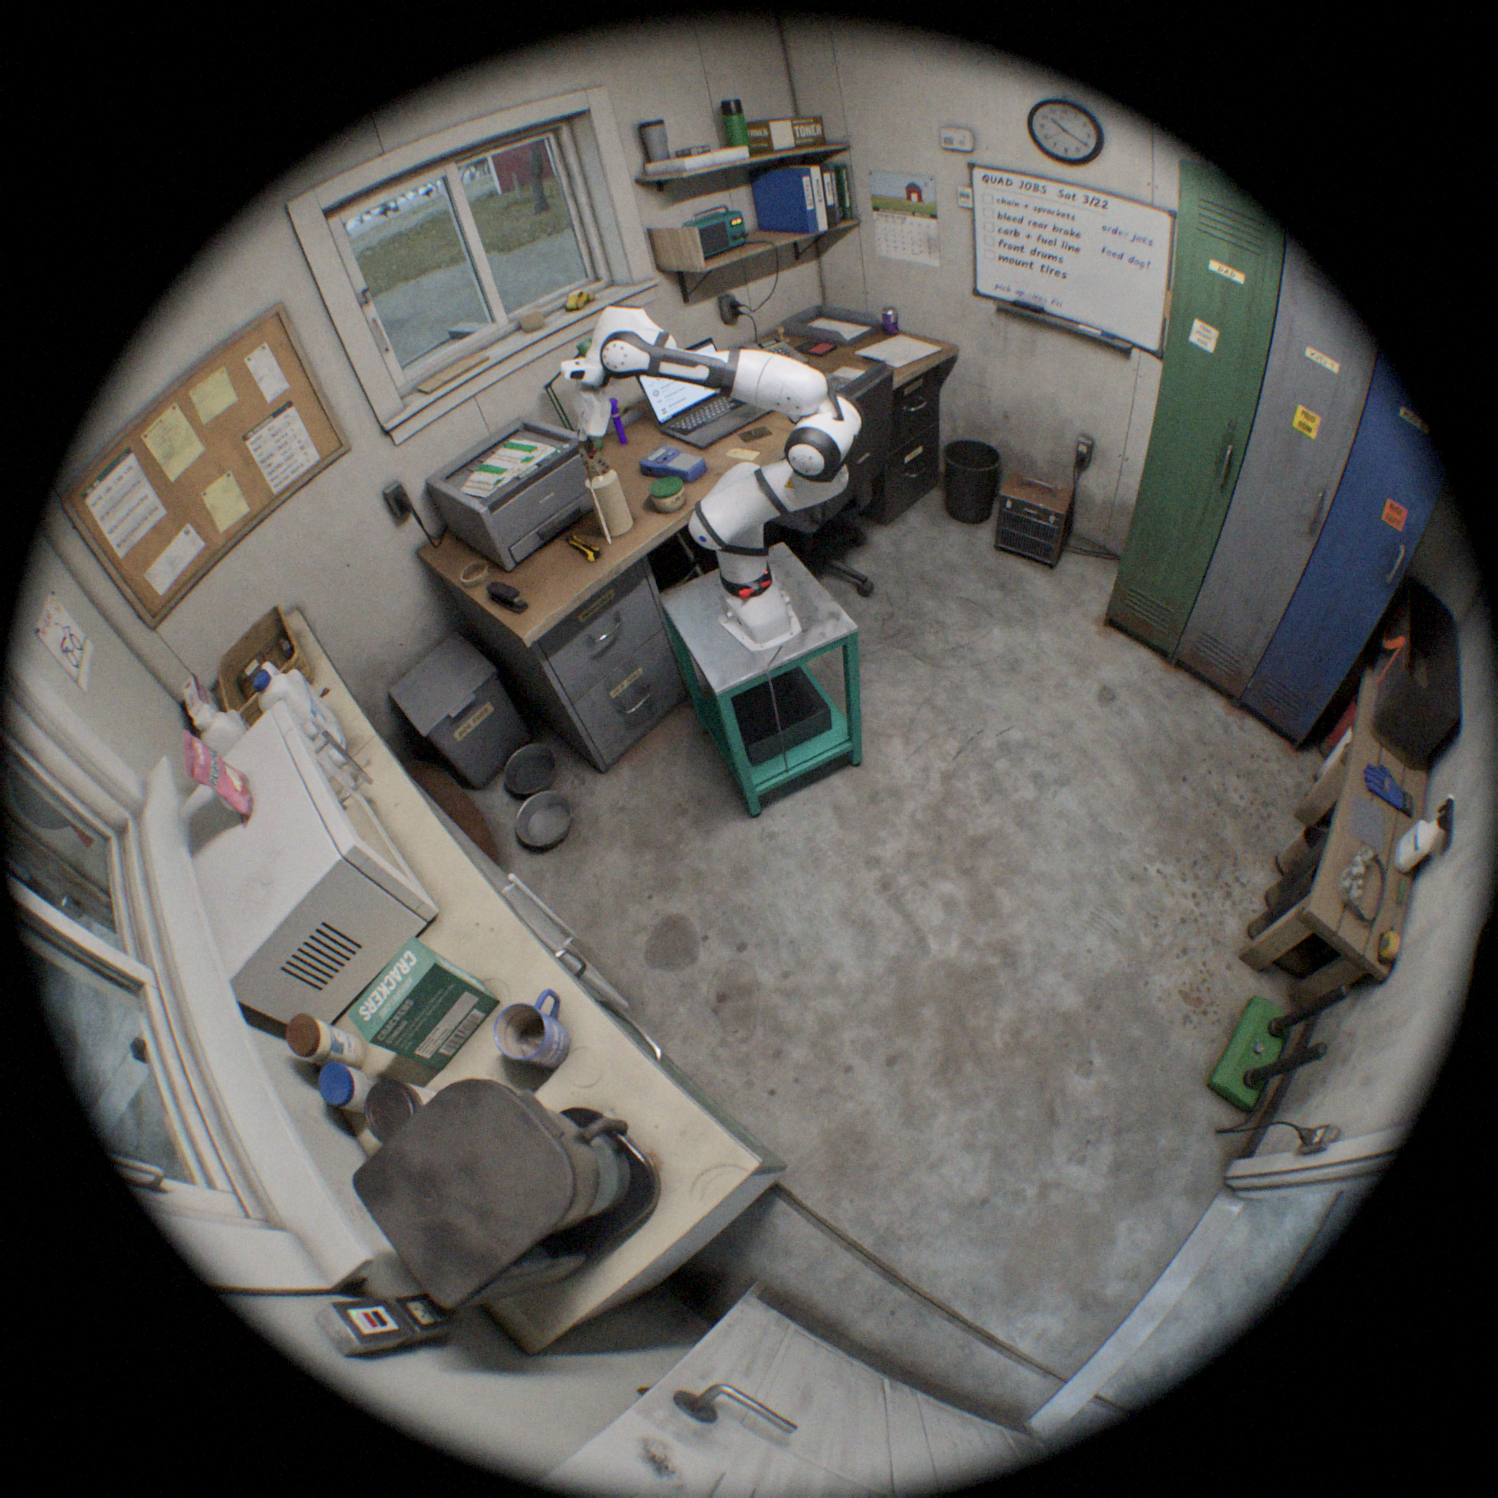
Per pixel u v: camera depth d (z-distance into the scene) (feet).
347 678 6.566
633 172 5.224
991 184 5.213
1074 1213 4.343
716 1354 2.510
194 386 3.480
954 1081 5.241
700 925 6.392
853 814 6.797
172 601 4.376
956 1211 4.590
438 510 6.380
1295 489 4.327
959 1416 2.887
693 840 6.897
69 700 2.577
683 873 6.713
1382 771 4.298
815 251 7.730
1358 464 3.551
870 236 7.000
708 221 5.782
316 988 3.000
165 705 4.512
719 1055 5.683
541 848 7.093
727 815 6.998
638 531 5.876
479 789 7.615
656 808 7.161
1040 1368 3.537
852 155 5.977
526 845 7.139
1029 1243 4.282
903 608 8.204
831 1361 3.218
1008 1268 4.190
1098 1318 3.678
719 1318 4.301
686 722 7.714
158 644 4.475
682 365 3.538
